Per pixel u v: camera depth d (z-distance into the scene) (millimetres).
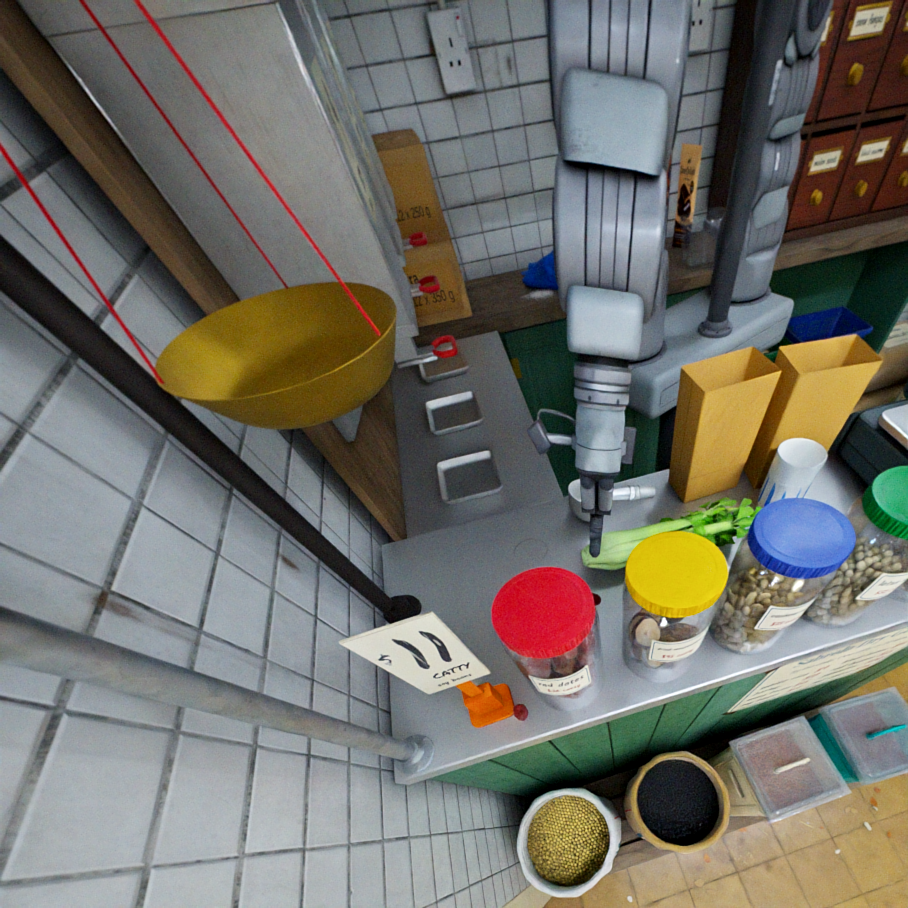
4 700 160
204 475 301
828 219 1026
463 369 857
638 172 209
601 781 1007
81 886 165
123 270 287
